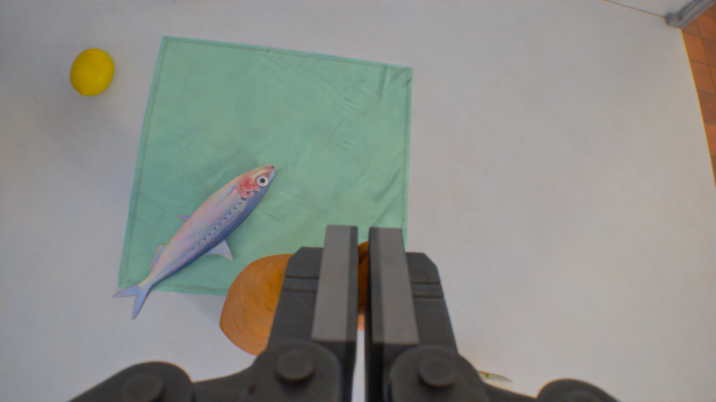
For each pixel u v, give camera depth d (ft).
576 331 1.945
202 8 2.093
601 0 2.540
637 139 2.292
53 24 1.955
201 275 1.764
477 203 2.037
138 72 1.955
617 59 2.426
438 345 0.230
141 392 0.168
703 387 1.968
